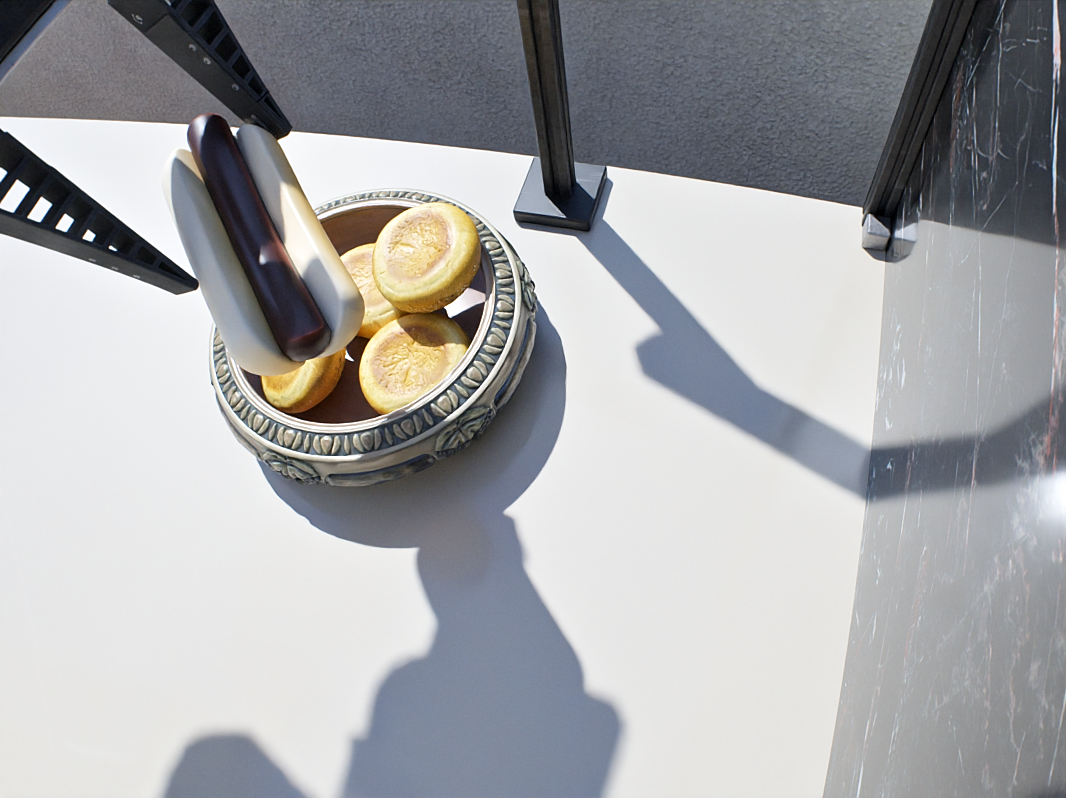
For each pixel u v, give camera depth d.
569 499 0.471
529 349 0.478
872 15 0.695
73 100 1.198
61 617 0.465
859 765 0.331
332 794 0.403
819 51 0.754
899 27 0.696
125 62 1.072
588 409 0.498
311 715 0.425
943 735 0.243
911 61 0.725
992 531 0.245
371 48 0.932
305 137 0.647
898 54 0.723
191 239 0.323
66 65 1.112
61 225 0.637
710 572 0.442
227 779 0.411
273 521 0.483
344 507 0.483
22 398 0.552
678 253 0.548
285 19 0.920
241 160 0.342
